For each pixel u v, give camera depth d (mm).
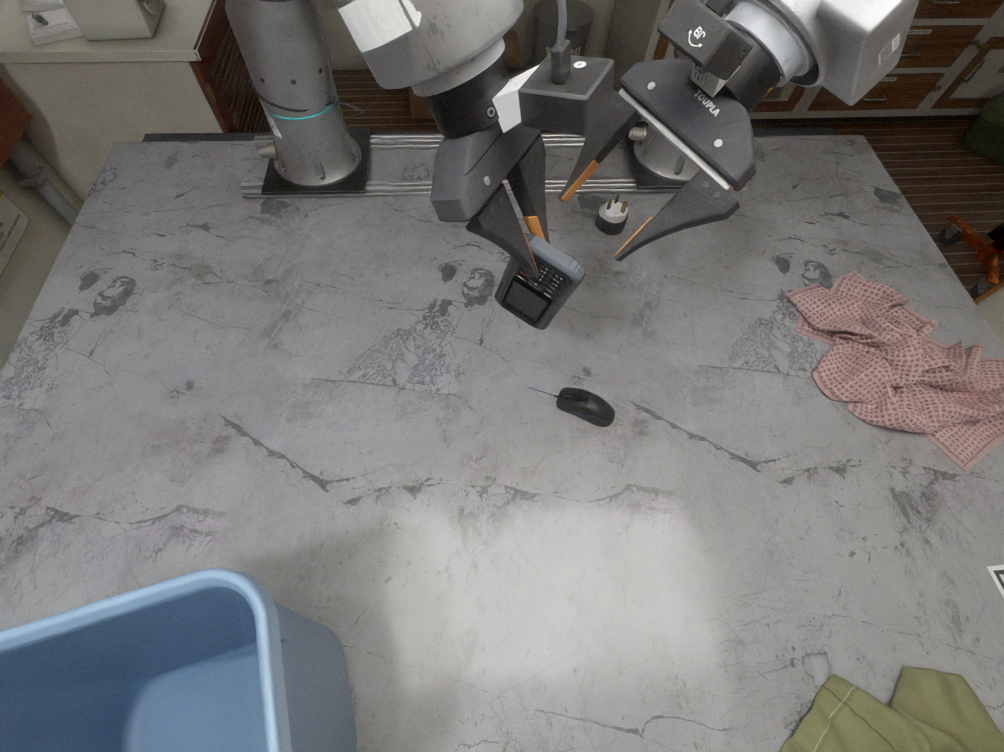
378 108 2334
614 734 529
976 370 725
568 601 592
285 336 764
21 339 748
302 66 734
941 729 531
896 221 927
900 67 2115
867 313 772
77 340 750
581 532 632
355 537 621
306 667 386
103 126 1311
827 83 355
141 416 692
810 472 680
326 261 840
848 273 856
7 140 1129
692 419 714
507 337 775
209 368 733
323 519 631
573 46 2163
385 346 760
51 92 1226
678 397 731
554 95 269
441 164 319
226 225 874
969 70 2146
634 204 930
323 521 629
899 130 2365
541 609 587
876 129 2363
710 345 778
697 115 355
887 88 2191
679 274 848
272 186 888
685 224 370
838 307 792
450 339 770
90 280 806
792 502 659
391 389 724
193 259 834
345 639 566
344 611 580
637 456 684
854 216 930
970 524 651
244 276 819
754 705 546
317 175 883
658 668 560
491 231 347
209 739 515
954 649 578
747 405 728
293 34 696
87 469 654
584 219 906
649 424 709
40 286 1347
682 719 538
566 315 799
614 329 788
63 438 674
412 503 644
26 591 581
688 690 551
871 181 981
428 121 2297
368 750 517
